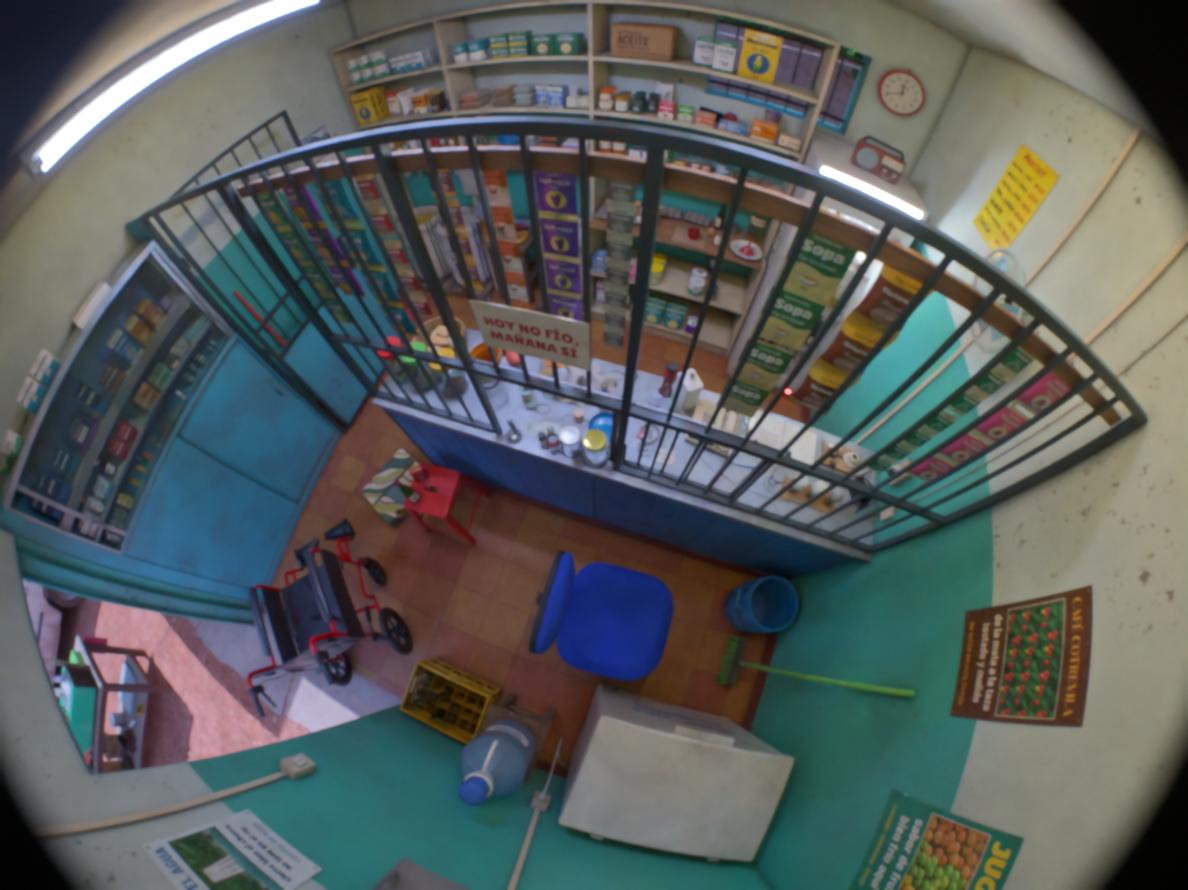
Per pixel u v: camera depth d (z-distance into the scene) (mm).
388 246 799
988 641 598
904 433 703
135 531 1085
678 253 2523
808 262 525
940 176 1012
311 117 1407
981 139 663
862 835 651
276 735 1746
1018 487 620
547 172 540
